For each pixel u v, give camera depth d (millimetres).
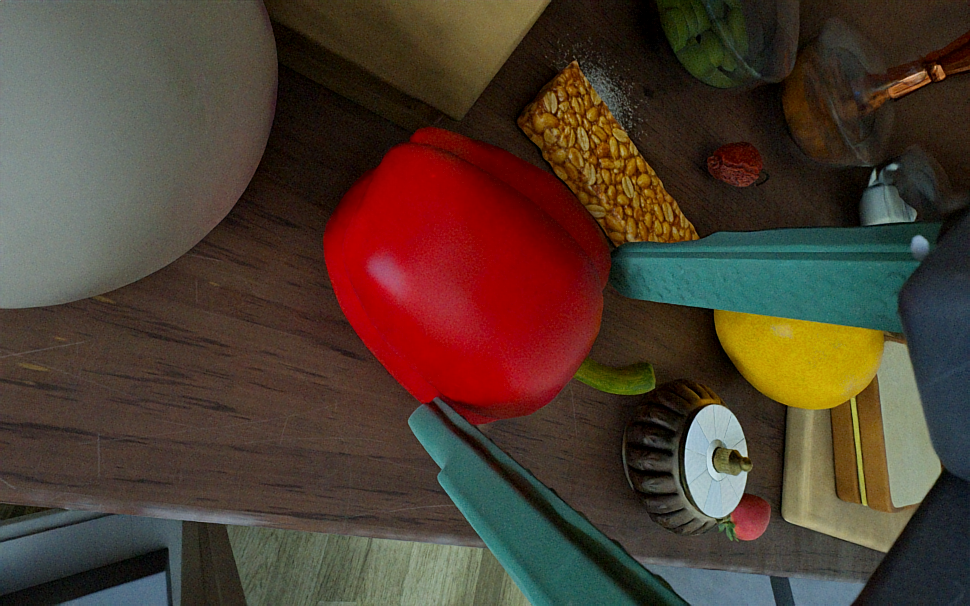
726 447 213
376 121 176
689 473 197
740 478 216
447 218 109
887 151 484
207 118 80
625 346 234
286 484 144
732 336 246
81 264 77
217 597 357
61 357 120
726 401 274
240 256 145
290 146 157
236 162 90
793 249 104
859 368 225
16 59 61
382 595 991
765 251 110
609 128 225
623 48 264
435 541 169
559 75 213
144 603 589
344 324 160
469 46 130
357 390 159
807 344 222
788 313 111
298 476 146
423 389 141
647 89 271
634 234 226
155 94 72
